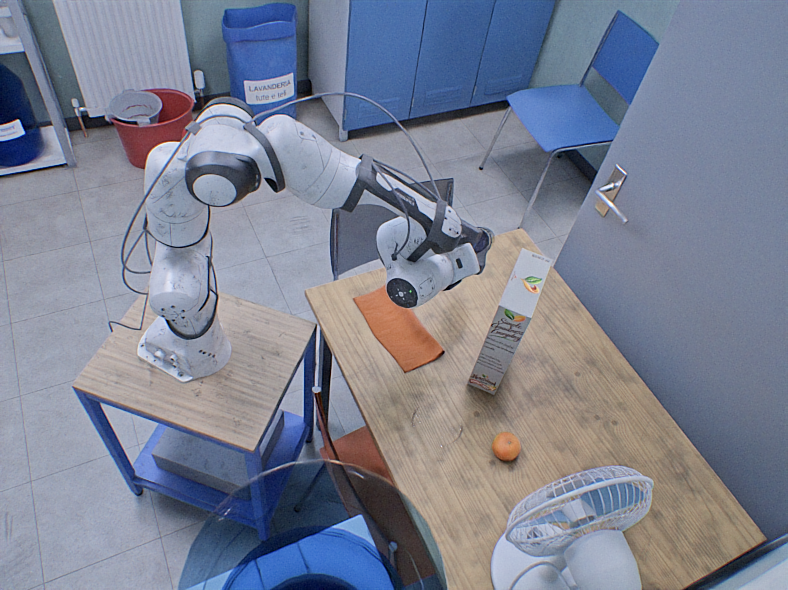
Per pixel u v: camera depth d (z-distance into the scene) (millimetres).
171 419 1430
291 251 2709
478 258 1377
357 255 1902
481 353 1411
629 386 1566
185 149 1060
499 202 3059
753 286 1334
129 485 1923
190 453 1834
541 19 3122
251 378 1519
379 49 2838
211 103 1074
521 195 3110
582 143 2644
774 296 1297
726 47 1230
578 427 1477
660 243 1529
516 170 3230
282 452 1973
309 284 2605
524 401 1505
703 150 1345
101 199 2779
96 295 2452
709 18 1244
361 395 1467
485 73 3232
